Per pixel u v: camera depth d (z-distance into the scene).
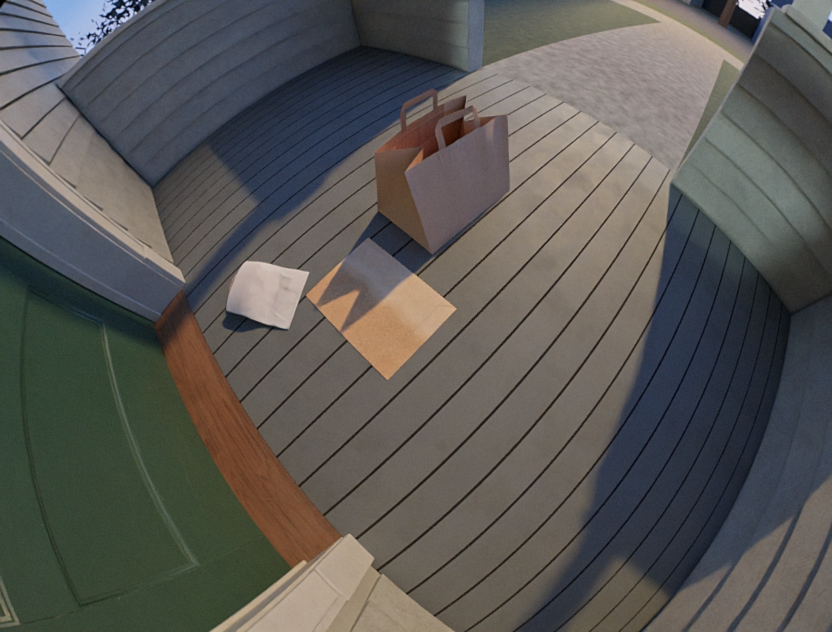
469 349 0.660
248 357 0.699
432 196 0.631
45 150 0.269
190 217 0.918
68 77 0.348
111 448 0.337
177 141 1.016
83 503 0.206
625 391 0.590
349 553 0.470
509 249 0.736
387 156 0.598
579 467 0.548
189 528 0.369
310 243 0.797
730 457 0.481
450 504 0.551
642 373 0.598
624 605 0.401
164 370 0.666
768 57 0.199
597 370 0.615
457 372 0.645
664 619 0.327
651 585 0.407
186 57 0.738
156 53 0.614
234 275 0.791
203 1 0.572
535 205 0.779
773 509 0.285
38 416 0.206
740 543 0.316
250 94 1.133
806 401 0.351
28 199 0.238
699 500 0.463
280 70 1.142
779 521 0.247
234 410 0.654
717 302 0.630
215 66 0.879
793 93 0.203
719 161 0.559
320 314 0.720
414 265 0.742
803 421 0.333
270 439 0.624
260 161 0.971
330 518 0.555
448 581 0.488
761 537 0.267
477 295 0.701
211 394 0.672
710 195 0.665
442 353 0.662
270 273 0.747
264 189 0.906
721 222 0.683
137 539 0.256
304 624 0.241
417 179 0.578
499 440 0.589
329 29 1.111
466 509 0.545
